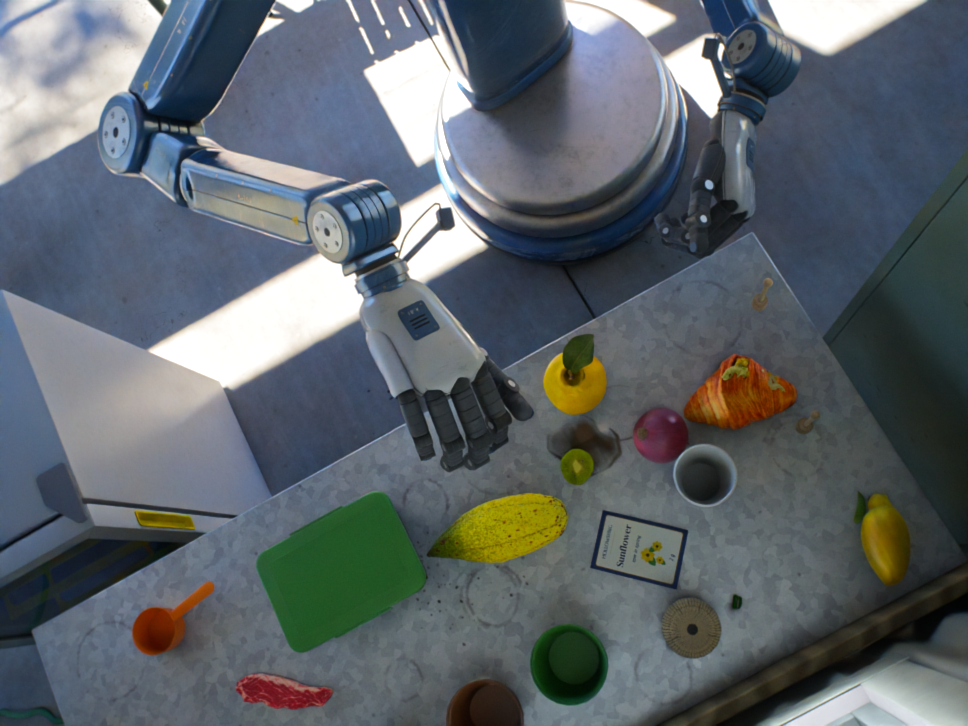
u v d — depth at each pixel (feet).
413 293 3.415
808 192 7.413
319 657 4.401
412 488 4.499
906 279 4.046
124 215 8.439
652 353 4.441
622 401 4.416
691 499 4.073
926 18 7.554
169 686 4.495
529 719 4.182
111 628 4.607
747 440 4.280
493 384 3.414
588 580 4.267
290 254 8.073
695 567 4.200
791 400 4.173
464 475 4.469
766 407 4.123
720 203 4.029
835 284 7.222
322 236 3.399
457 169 7.200
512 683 4.227
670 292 4.489
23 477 4.949
